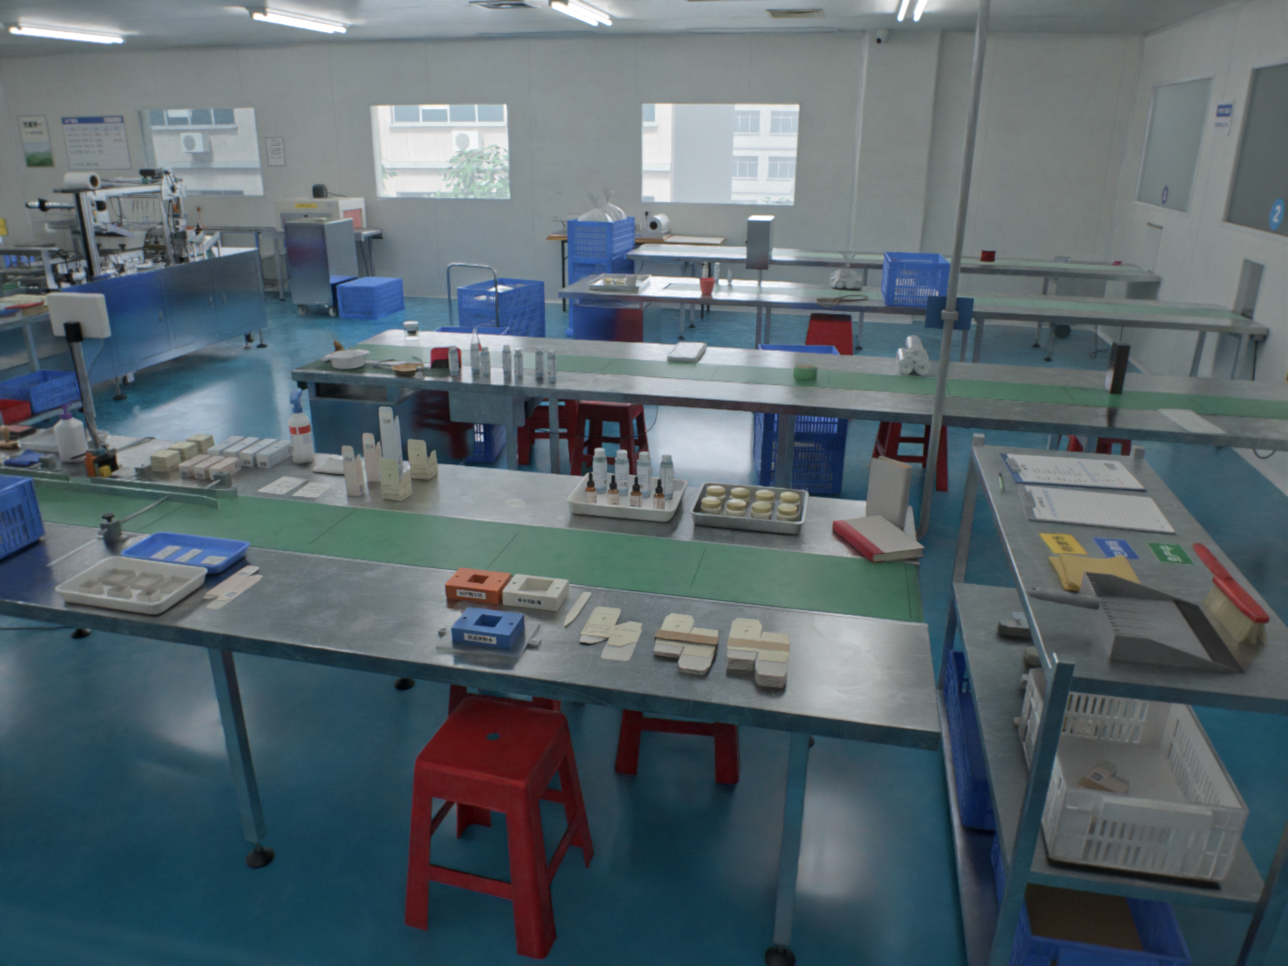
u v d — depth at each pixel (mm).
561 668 1815
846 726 1665
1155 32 7747
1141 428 3351
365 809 2528
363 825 2468
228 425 5853
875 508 2518
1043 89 8401
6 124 10895
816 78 8809
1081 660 1515
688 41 8950
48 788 2575
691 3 6899
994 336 8662
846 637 1934
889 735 1652
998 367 4224
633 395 3745
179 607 2029
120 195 7167
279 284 10160
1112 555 1898
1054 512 2107
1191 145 8278
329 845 2394
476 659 1843
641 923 2166
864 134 8715
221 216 10736
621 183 9575
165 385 6783
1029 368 4213
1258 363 5375
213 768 2679
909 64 8417
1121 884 1607
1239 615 1609
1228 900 1570
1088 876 1624
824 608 2049
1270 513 4584
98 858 2327
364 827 2461
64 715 2908
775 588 2138
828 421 4864
